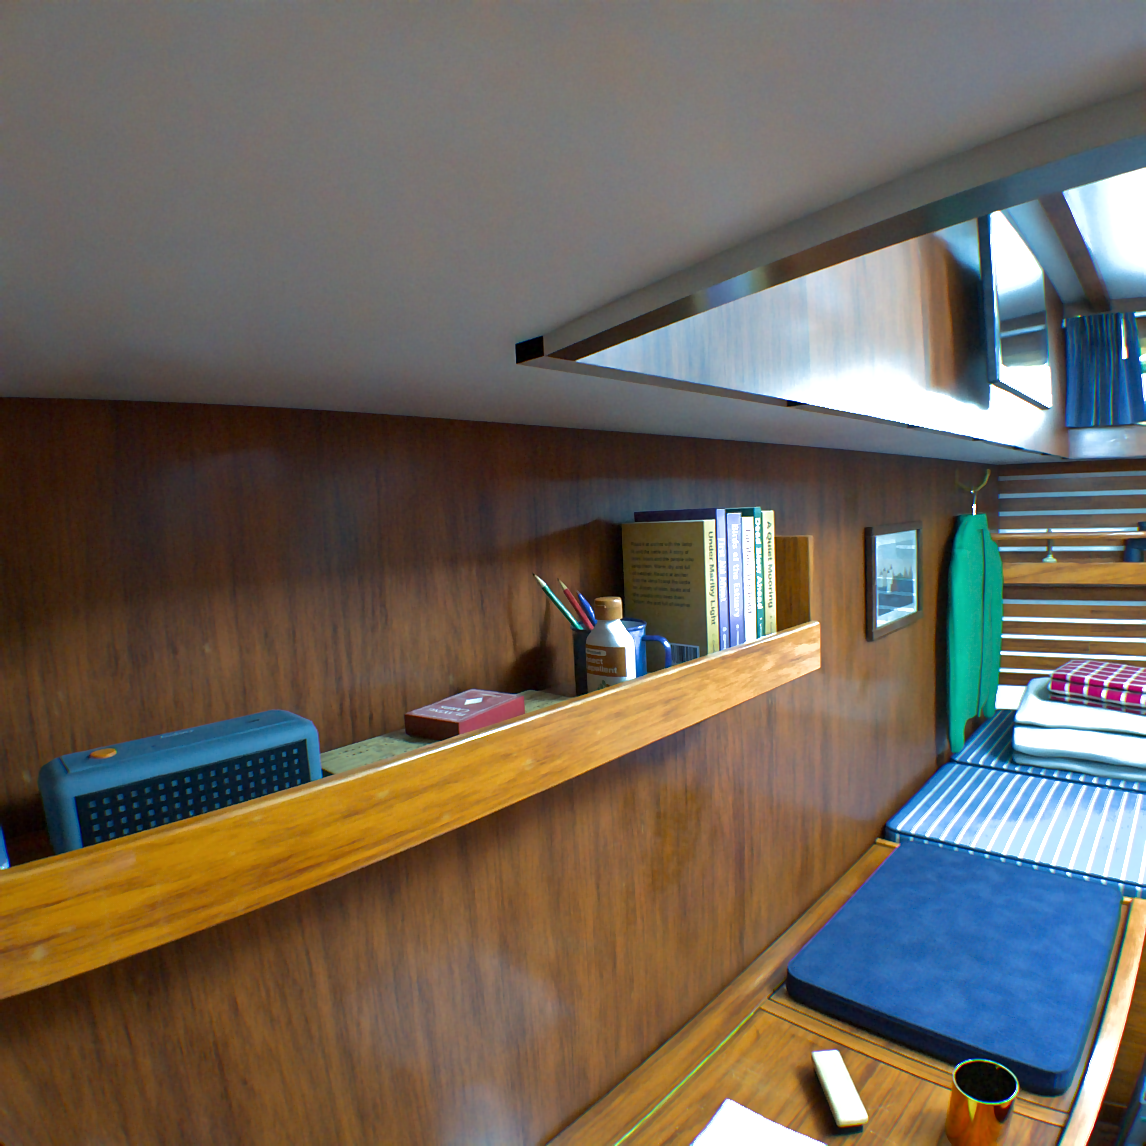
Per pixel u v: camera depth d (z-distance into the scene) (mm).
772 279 279
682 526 811
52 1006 457
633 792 945
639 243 266
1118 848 1354
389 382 511
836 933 1185
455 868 732
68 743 475
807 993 1065
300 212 219
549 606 823
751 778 1175
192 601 540
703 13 133
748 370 563
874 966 1078
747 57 149
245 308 313
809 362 642
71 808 378
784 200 229
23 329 304
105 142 161
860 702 1510
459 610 728
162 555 522
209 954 547
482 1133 762
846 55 147
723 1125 841
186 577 536
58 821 375
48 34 115
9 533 446
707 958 1096
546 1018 835
